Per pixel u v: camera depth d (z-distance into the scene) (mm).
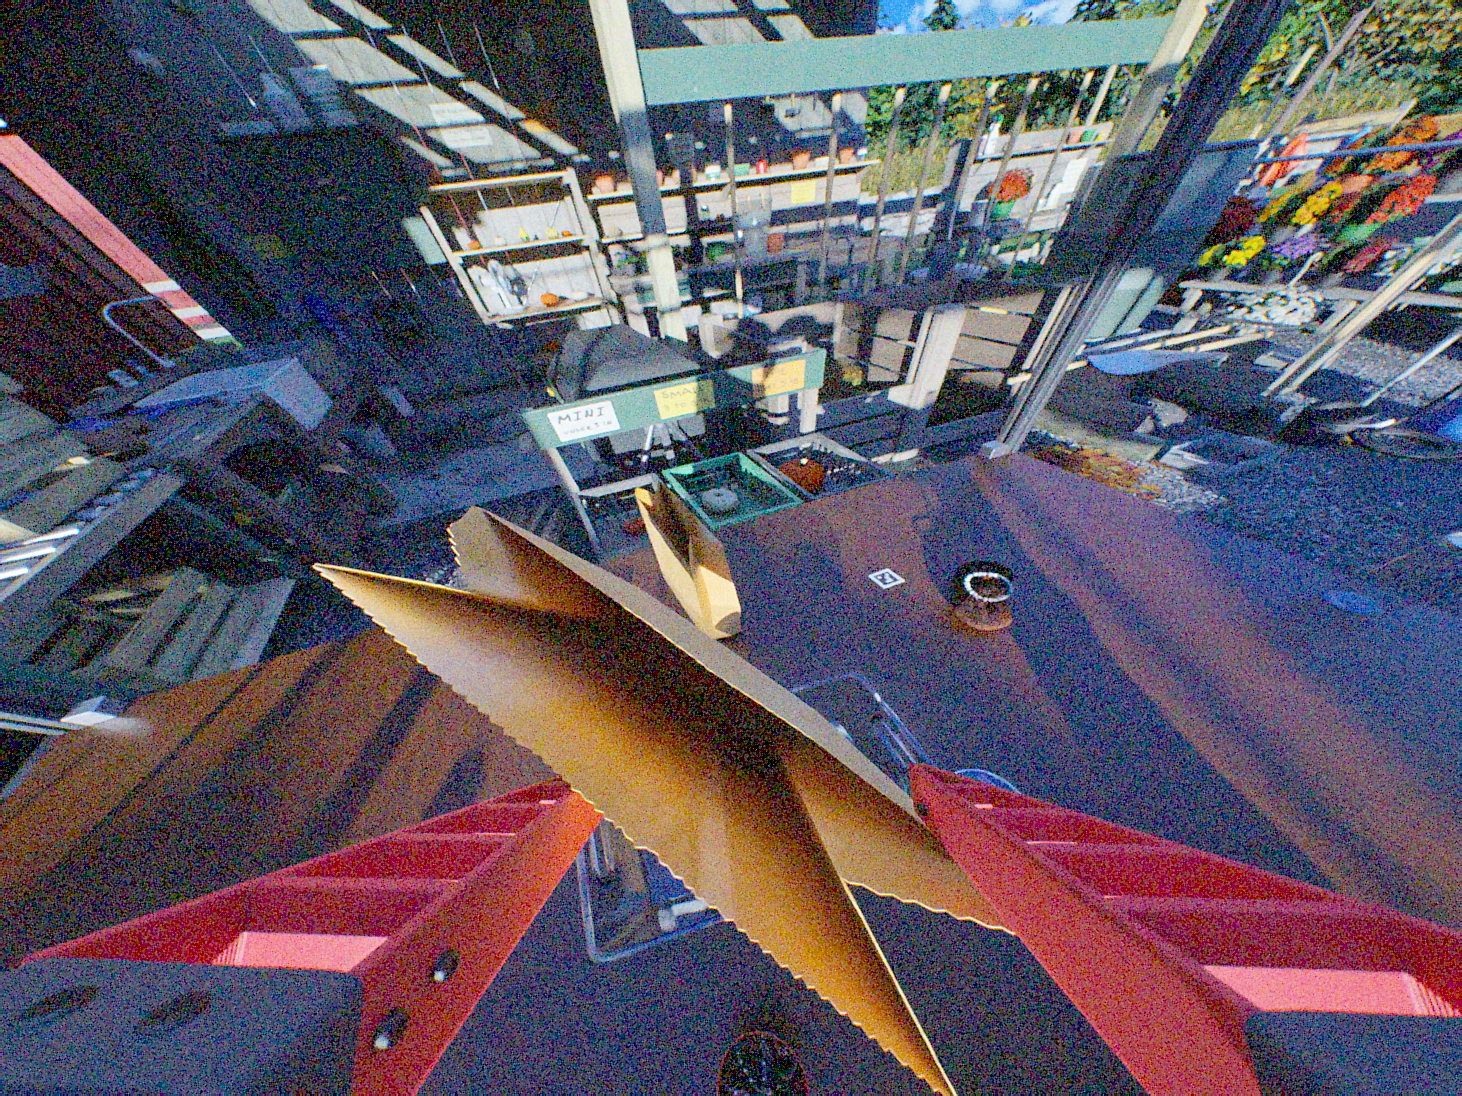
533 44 2514
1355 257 2709
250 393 1850
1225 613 609
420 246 2832
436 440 3147
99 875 494
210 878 479
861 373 2119
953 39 1638
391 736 594
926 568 740
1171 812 435
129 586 1252
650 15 2585
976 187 3912
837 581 738
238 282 2770
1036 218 3827
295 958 58
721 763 218
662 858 89
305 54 2298
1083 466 1792
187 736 629
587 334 1628
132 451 1280
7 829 548
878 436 2079
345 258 2757
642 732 180
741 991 369
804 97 3108
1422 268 1876
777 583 749
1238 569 668
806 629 664
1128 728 503
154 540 2073
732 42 2781
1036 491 879
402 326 3098
